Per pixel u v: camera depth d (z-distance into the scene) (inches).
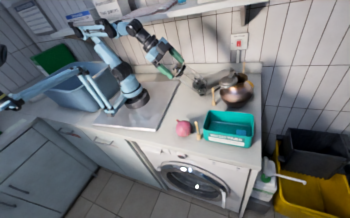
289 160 37.87
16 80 55.65
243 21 26.66
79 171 56.74
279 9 26.11
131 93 32.17
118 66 29.54
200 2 22.77
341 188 34.19
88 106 36.30
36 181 44.73
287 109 39.12
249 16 28.34
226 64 36.02
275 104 39.37
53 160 48.31
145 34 21.16
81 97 33.95
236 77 24.72
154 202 52.26
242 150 22.07
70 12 42.64
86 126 34.63
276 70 33.35
